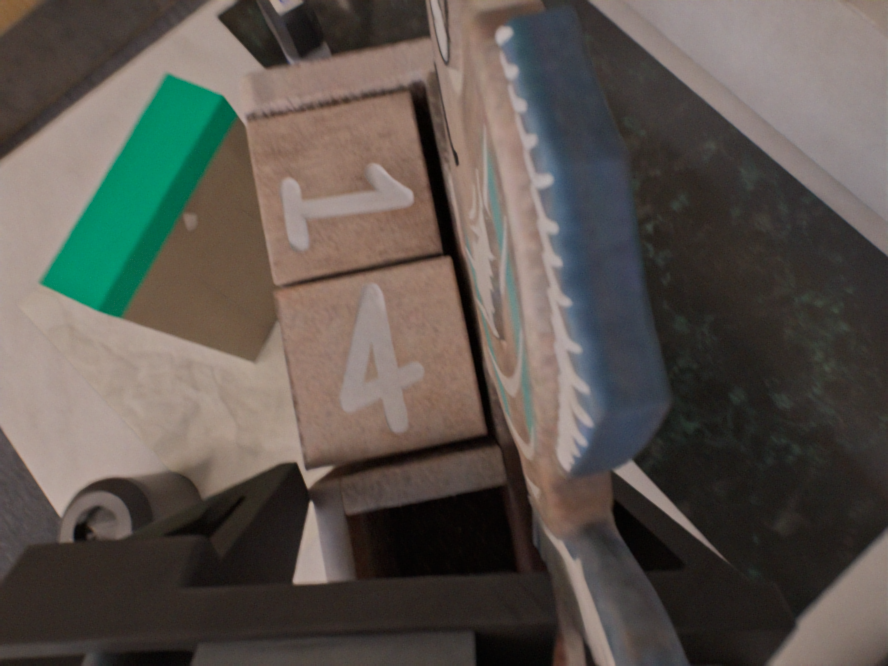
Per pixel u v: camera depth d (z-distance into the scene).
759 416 0.351
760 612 0.093
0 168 0.427
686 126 0.395
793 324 0.361
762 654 0.098
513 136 0.057
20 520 1.286
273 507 0.114
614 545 0.071
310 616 0.073
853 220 0.374
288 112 0.149
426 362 0.139
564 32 0.053
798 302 0.364
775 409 0.351
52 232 0.413
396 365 0.139
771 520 0.338
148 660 0.080
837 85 0.333
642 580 0.065
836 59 0.322
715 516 0.341
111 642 0.073
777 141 0.389
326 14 0.434
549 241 0.052
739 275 0.370
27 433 0.383
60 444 0.380
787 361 0.357
